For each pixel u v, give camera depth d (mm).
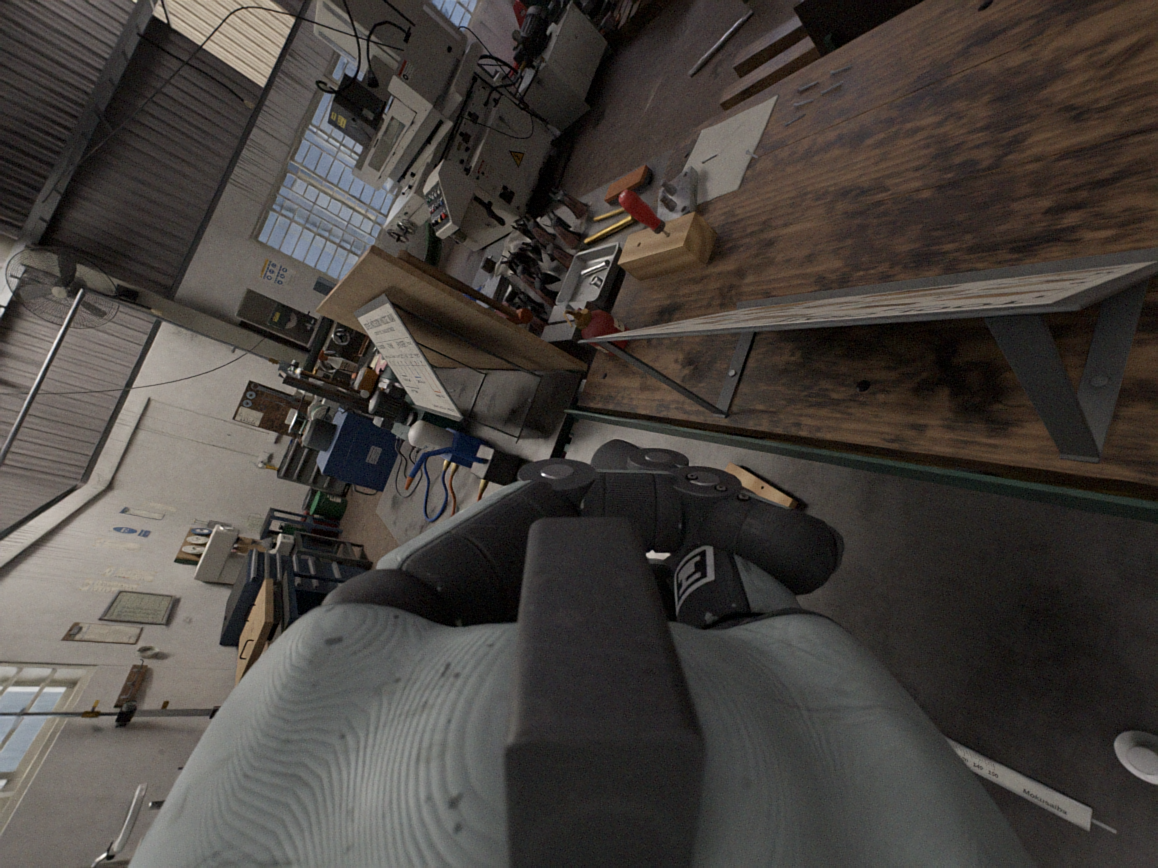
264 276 5723
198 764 58
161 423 5371
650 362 906
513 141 3930
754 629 72
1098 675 370
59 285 4206
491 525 102
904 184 620
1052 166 496
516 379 1358
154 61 5082
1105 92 483
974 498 467
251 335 5437
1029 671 399
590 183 3490
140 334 5279
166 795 2049
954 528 471
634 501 124
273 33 5604
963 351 501
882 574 506
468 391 1633
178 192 5304
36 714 2147
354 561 4322
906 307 344
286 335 4703
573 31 3826
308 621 67
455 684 54
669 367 858
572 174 3839
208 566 3913
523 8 6686
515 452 1209
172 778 2135
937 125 613
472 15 6718
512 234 1800
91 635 2839
